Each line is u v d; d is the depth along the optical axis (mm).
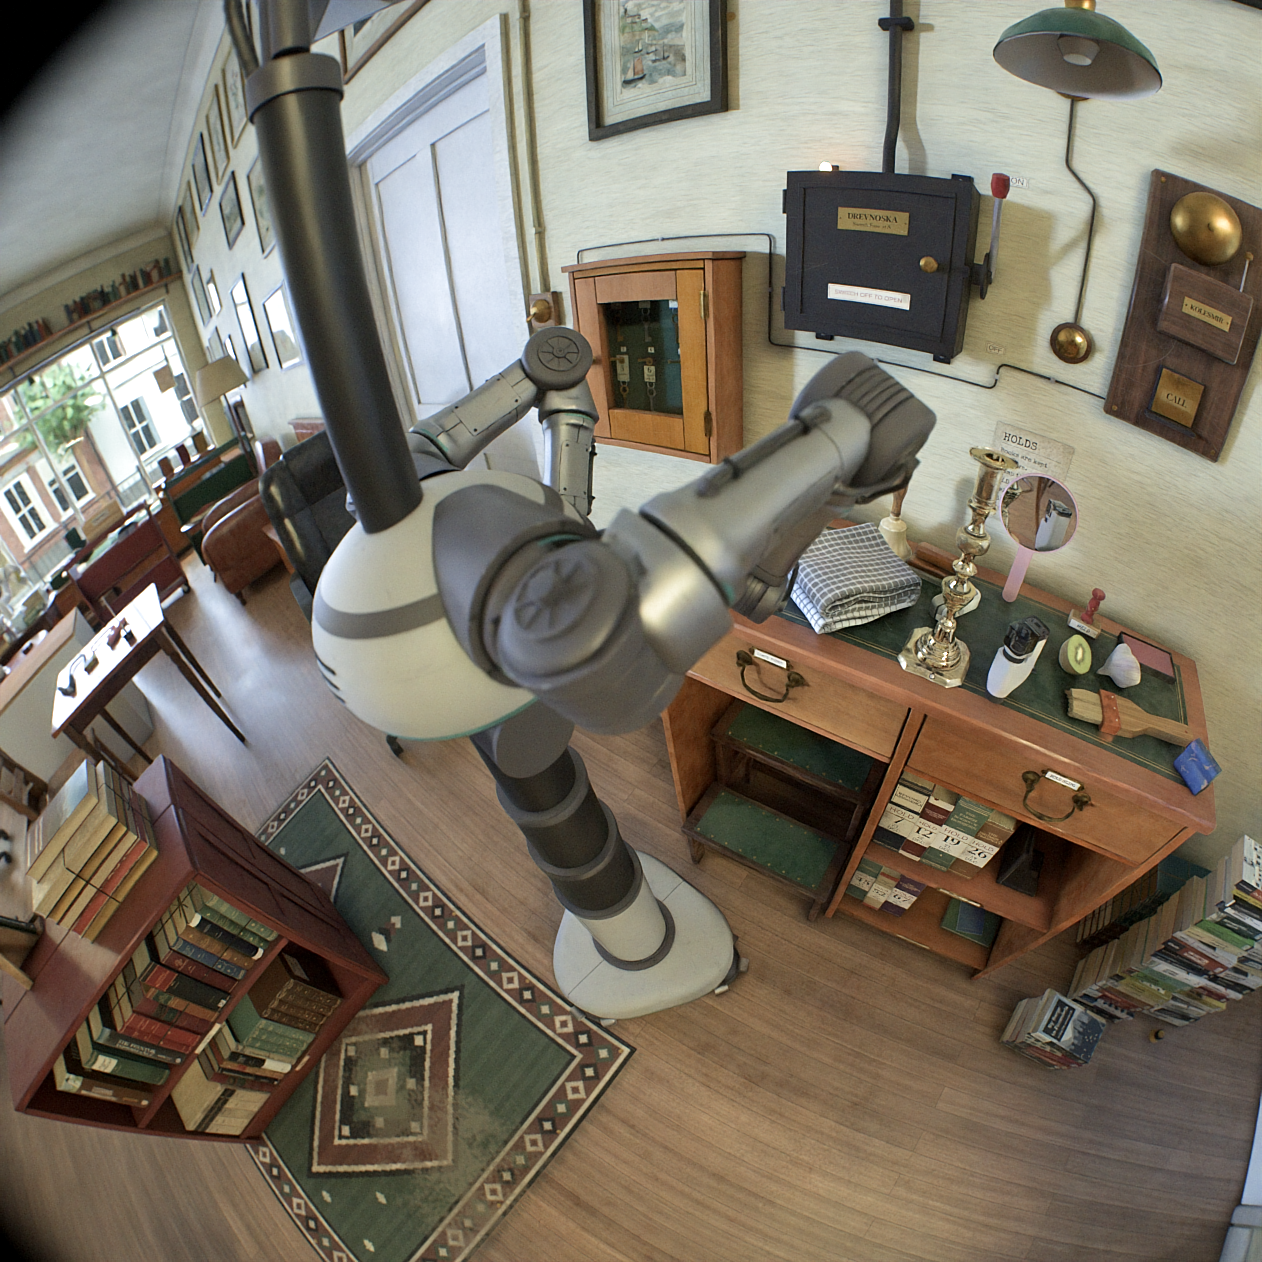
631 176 636
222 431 3463
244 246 1301
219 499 2696
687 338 753
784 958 1218
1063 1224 592
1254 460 444
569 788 559
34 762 903
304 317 174
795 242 560
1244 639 599
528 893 1331
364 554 280
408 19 385
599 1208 730
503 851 1420
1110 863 698
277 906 800
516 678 241
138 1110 332
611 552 252
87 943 356
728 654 794
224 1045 604
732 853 1209
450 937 1207
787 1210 740
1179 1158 615
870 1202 739
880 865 1061
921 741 691
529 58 470
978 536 520
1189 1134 654
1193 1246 407
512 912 1286
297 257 147
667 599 243
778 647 701
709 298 683
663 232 704
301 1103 751
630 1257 641
